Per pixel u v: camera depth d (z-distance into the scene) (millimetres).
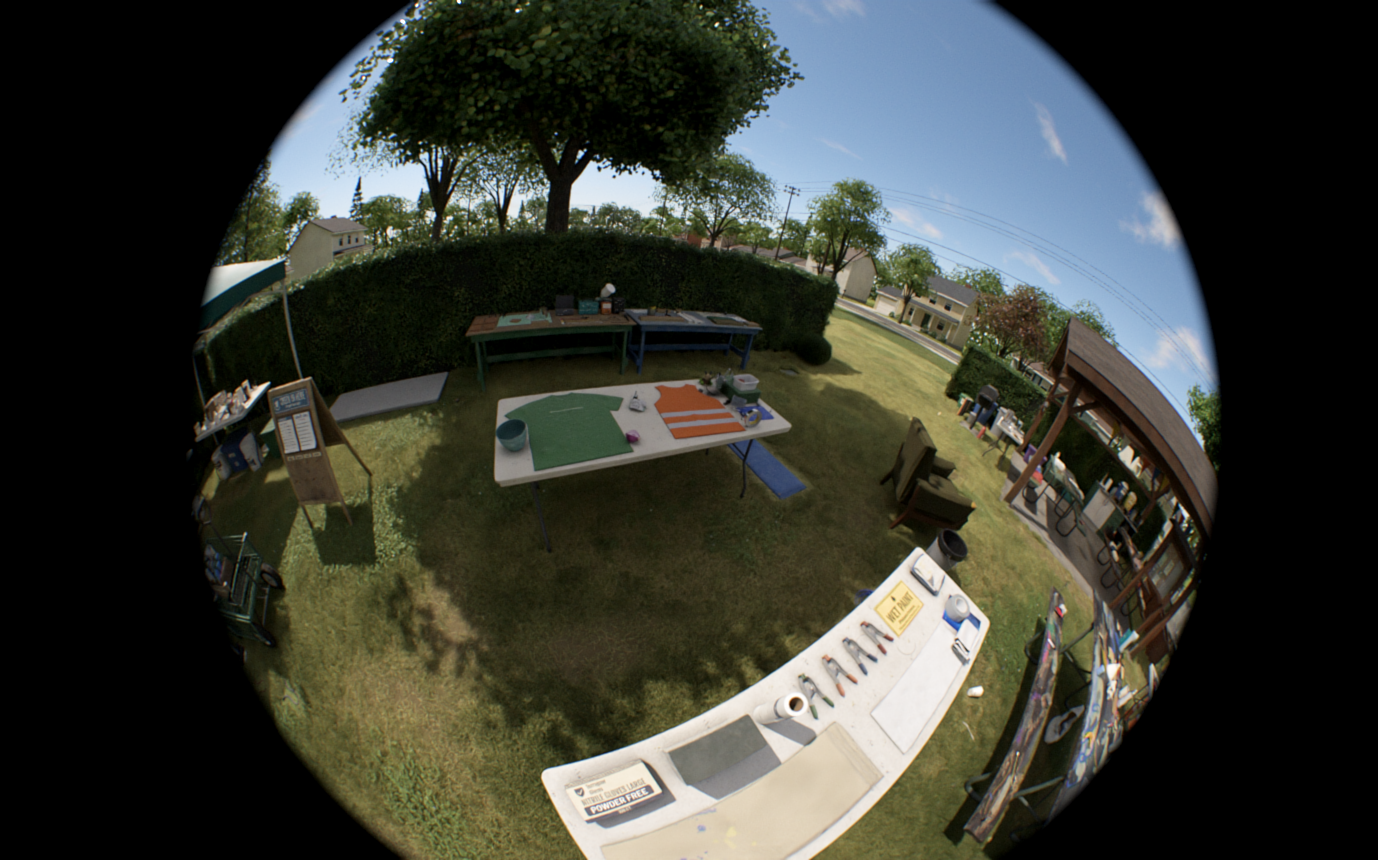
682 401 2037
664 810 372
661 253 3804
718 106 2350
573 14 615
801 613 1669
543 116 2008
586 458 1407
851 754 512
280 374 1289
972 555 2214
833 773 466
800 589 1819
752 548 2052
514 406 1637
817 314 5994
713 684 1223
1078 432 3648
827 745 547
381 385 2522
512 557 1569
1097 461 3148
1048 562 2141
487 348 3310
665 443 1637
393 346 2475
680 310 4286
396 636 876
